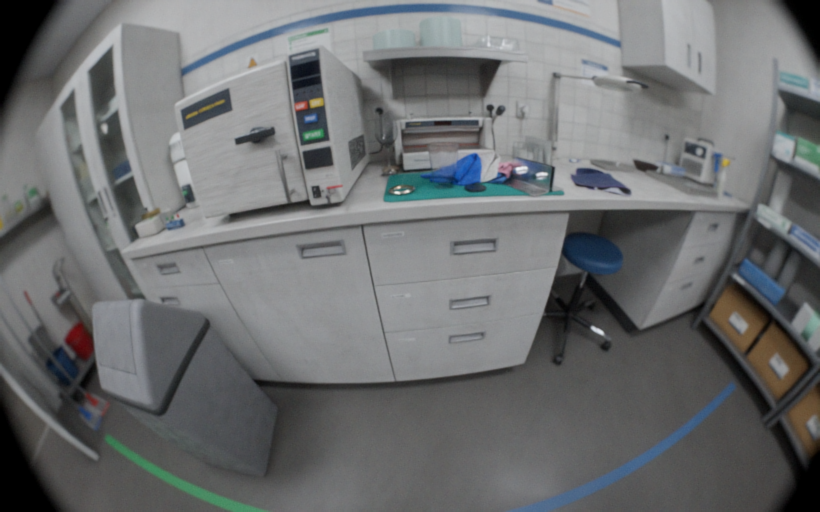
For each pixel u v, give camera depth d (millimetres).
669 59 585
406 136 995
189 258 629
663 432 633
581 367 1066
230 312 760
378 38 717
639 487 482
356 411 987
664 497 390
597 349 1138
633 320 1133
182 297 710
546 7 758
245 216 640
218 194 541
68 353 646
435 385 1097
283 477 684
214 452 487
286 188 520
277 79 422
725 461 332
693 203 628
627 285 1192
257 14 683
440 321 837
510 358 1006
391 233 651
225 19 650
